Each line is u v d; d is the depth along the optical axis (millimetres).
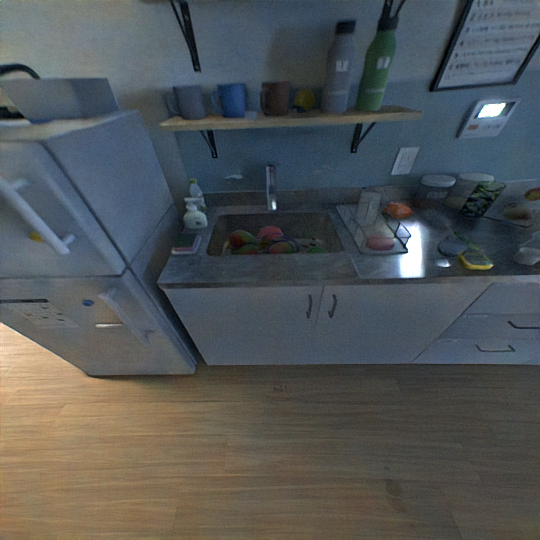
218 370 1363
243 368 1367
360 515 918
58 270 692
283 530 897
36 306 826
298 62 802
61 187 518
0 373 1412
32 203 531
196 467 1038
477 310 888
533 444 1066
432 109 896
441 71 808
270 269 798
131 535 907
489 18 732
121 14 735
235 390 1274
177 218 1152
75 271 695
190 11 727
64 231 588
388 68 716
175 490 988
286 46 775
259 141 976
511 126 940
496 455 1039
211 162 1040
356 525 901
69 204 539
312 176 1083
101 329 946
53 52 797
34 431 1175
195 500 964
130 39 770
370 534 884
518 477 988
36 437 1156
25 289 759
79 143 574
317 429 1123
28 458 1098
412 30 753
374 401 1206
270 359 1234
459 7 722
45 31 764
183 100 763
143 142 864
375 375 1306
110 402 1259
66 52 796
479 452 1047
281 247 1014
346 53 685
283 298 842
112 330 951
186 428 1148
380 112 757
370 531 890
